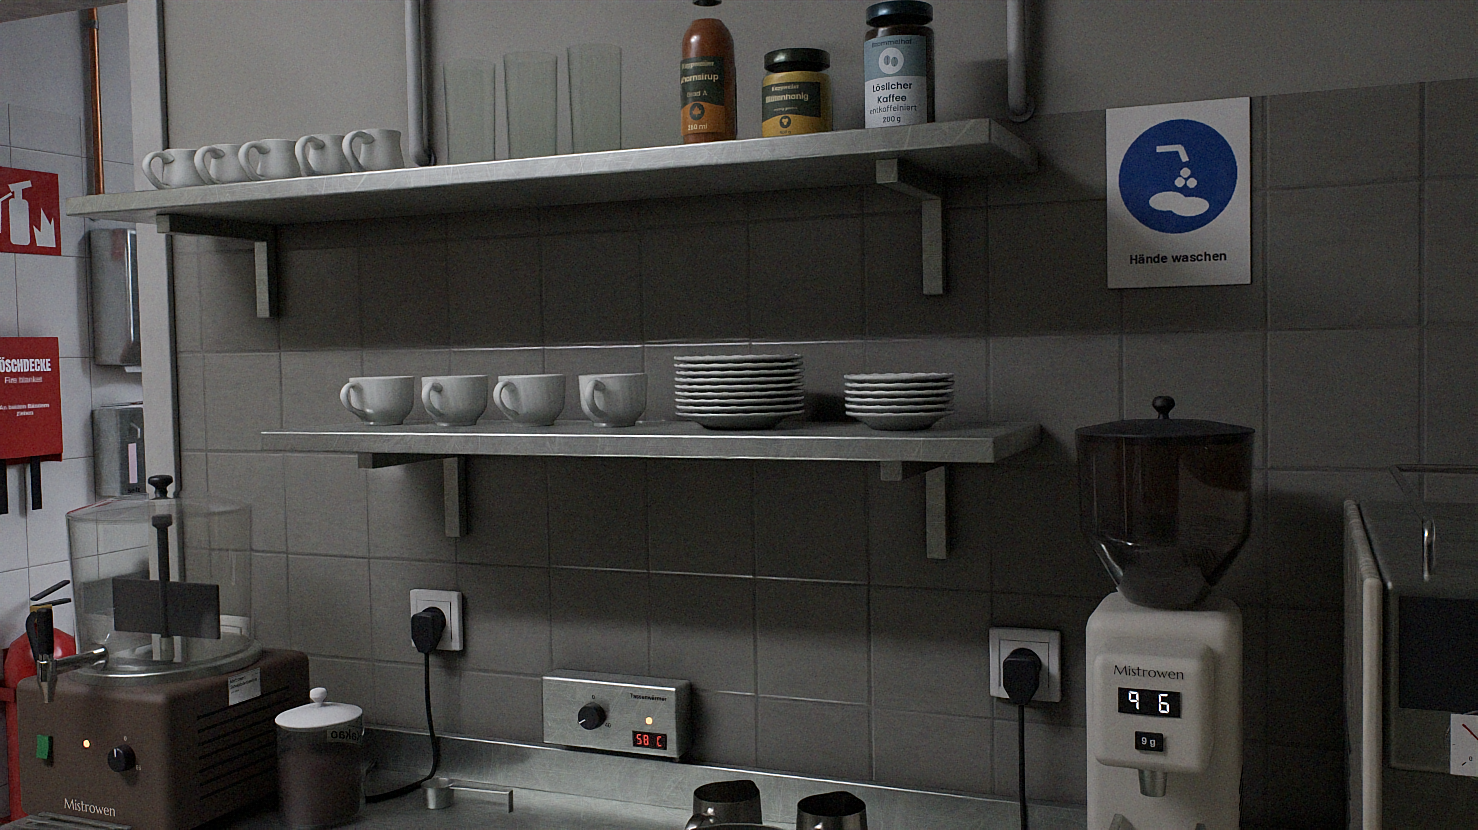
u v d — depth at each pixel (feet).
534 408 5.333
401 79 6.076
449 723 6.142
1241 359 4.725
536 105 5.805
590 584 5.813
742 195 5.445
